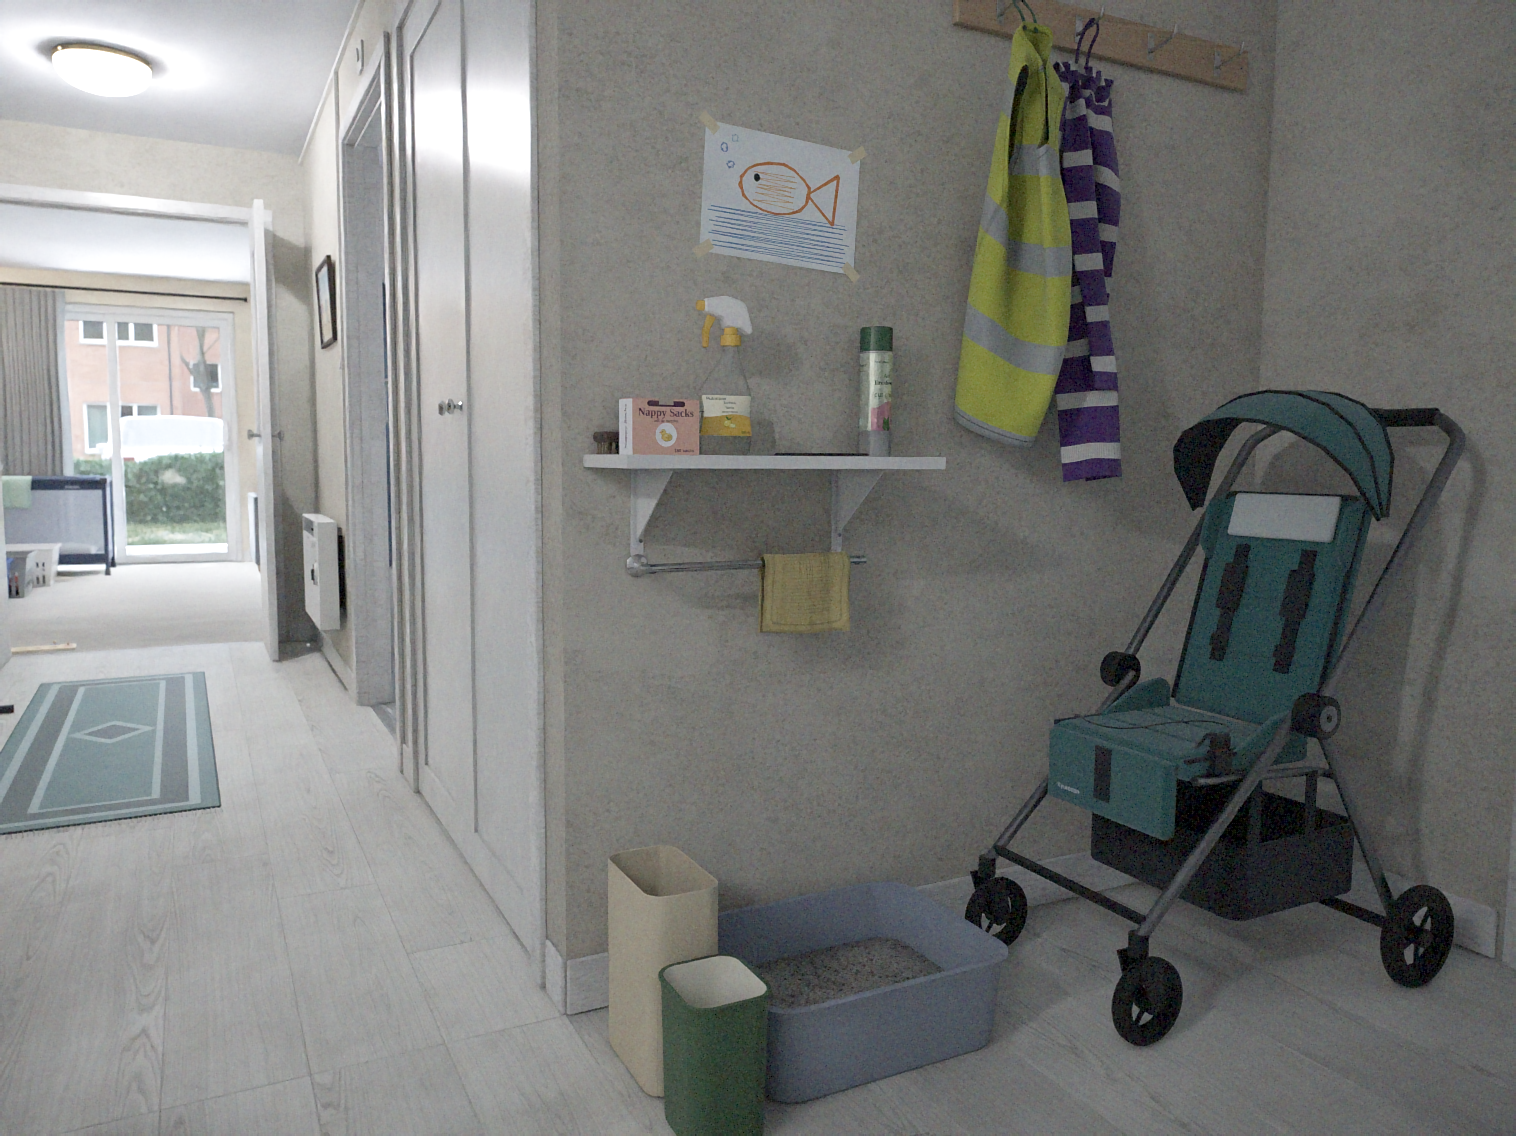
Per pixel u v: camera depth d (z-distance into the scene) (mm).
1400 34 2126
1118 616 2298
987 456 2103
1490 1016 1822
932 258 2006
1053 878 1884
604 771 1796
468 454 2300
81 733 3564
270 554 4798
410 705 2963
